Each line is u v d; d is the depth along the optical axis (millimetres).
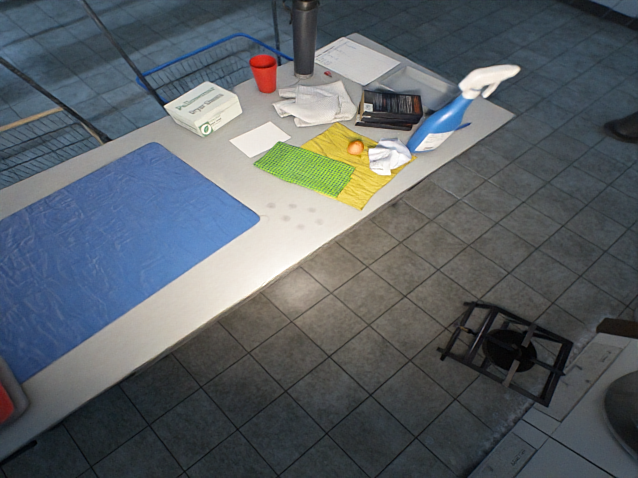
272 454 1081
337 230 582
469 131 701
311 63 724
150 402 1147
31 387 457
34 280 526
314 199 613
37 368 465
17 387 441
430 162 659
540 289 1365
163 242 562
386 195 619
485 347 1100
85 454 1073
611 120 1817
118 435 1100
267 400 1156
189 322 502
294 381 1186
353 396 1166
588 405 1008
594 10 2326
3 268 535
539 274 1397
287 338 1257
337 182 625
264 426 1118
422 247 1449
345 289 1352
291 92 725
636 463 786
